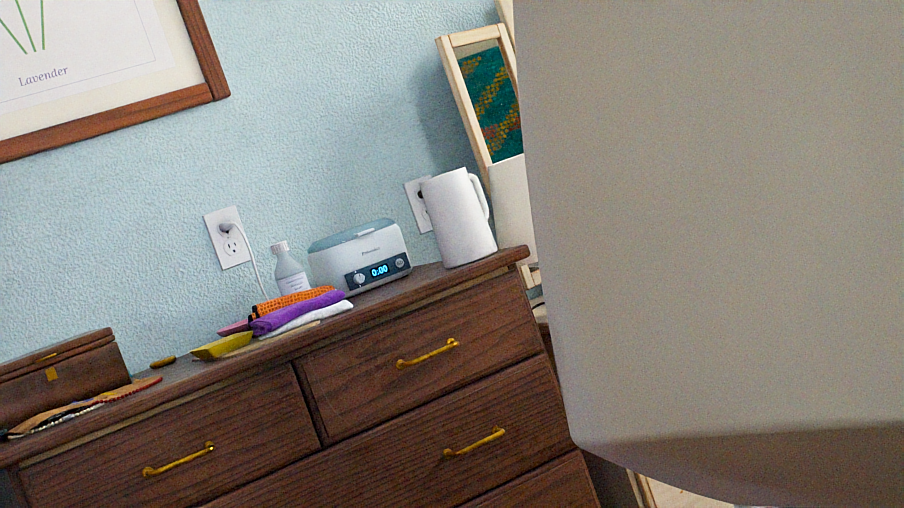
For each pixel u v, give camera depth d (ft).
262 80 8.536
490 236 7.490
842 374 2.318
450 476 7.115
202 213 8.268
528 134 3.014
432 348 7.140
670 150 2.595
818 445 2.507
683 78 2.559
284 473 6.701
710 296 2.539
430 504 7.045
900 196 2.188
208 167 8.315
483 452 7.220
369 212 8.792
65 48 7.934
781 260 2.389
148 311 8.054
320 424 6.814
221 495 6.590
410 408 7.067
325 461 6.798
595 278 2.826
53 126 7.824
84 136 7.899
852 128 2.250
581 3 2.835
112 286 7.969
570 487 7.450
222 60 8.425
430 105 9.079
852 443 2.439
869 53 2.220
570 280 2.907
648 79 2.642
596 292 2.829
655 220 2.644
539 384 7.423
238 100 8.448
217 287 8.266
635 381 2.761
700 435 2.636
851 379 2.305
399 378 7.033
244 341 6.933
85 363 7.130
